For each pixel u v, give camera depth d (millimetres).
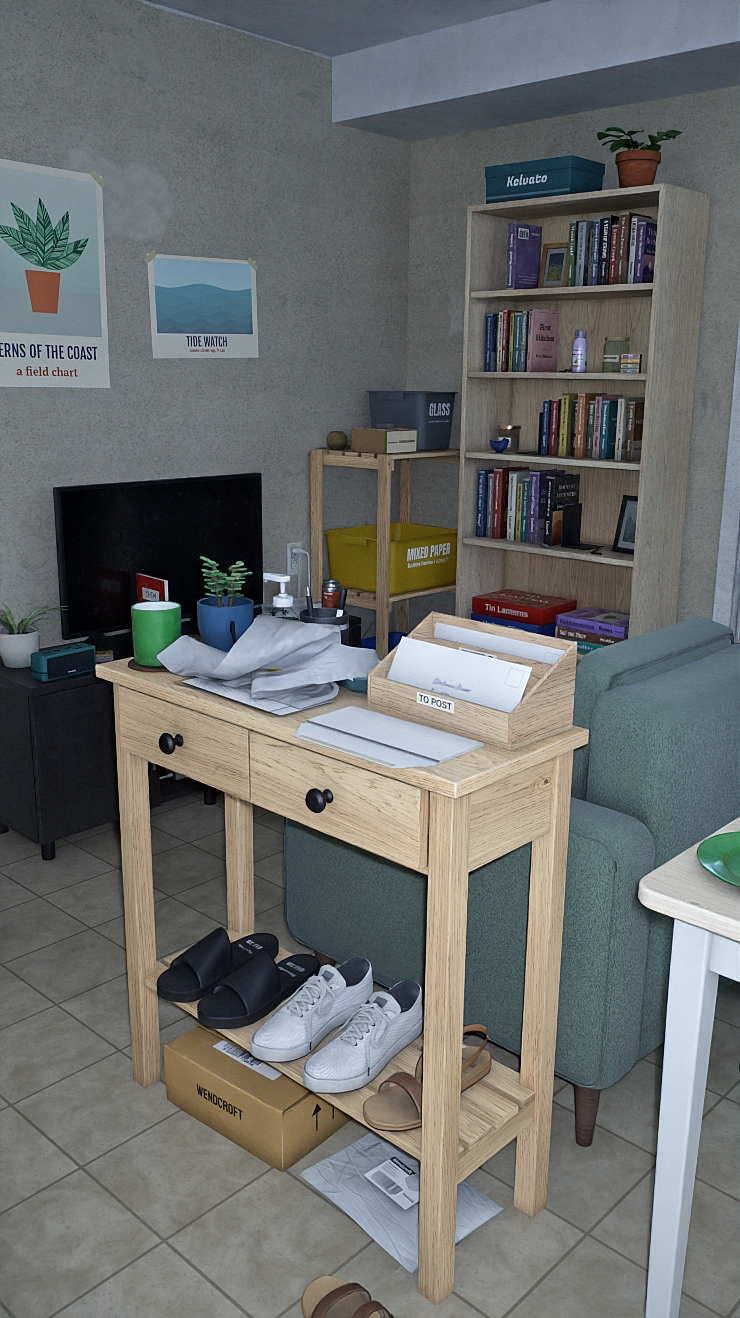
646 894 1185
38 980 2359
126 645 3196
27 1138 1873
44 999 2288
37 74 2891
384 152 3852
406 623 4304
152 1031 1996
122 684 1784
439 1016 1438
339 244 3775
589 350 3558
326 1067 1641
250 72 3381
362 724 1522
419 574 3846
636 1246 1658
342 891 2102
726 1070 2083
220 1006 1833
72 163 3008
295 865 2191
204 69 3259
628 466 3255
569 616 3545
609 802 1798
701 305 3282
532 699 1447
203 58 3250
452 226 3877
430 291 3994
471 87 3256
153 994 1981
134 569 3178
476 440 3695
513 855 1789
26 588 3137
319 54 3564
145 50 3107
